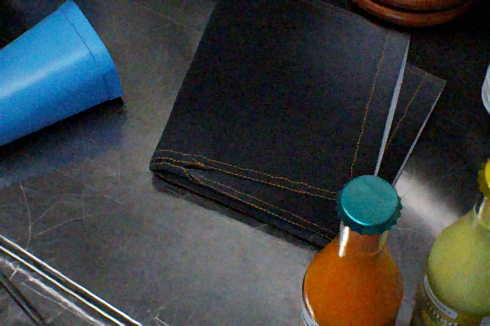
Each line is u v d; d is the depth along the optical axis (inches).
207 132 32.43
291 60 33.70
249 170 32.06
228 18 34.05
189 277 31.15
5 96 31.40
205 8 35.14
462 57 34.31
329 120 32.83
